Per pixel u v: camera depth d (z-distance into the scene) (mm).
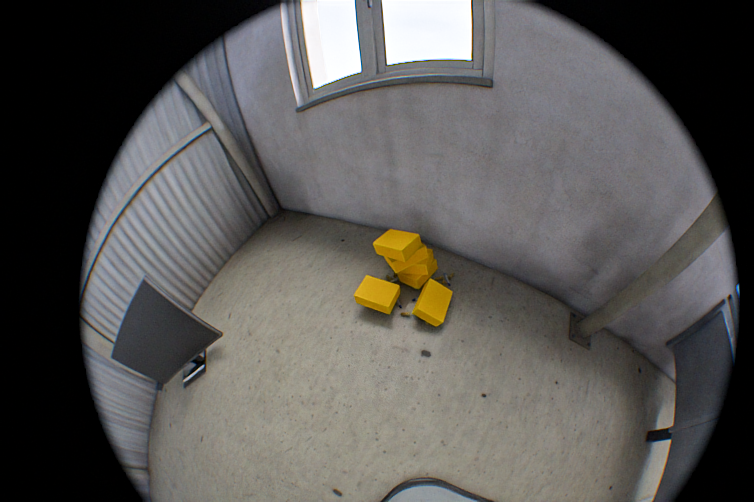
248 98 345
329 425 545
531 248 653
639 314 439
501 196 554
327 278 875
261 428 509
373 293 701
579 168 301
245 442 461
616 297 420
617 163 190
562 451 419
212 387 569
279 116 507
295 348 695
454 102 335
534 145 339
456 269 869
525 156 386
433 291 705
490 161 466
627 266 384
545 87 157
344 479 440
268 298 835
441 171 589
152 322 275
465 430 528
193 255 736
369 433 535
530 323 711
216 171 609
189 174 410
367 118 481
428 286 706
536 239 607
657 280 213
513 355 649
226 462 377
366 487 428
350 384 624
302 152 729
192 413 460
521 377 603
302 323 754
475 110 334
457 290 808
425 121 433
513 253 727
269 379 622
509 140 370
